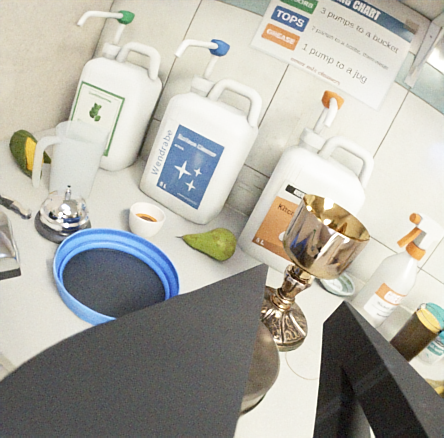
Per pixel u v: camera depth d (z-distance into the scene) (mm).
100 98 645
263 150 741
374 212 707
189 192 657
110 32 742
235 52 676
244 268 628
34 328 340
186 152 629
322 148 598
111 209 608
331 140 586
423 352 578
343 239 397
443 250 677
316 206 493
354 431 58
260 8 619
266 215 620
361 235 462
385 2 525
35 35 559
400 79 583
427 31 518
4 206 477
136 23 713
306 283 477
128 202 652
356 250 411
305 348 508
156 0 675
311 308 606
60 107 792
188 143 622
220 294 54
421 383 51
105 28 741
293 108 685
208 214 680
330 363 74
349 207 575
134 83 621
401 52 558
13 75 573
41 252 443
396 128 625
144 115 703
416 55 550
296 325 514
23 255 421
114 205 623
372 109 629
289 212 606
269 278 634
